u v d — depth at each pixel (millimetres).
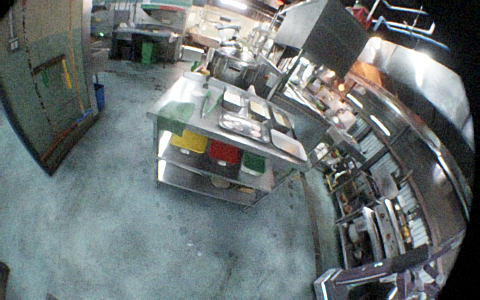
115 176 1203
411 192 996
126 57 2893
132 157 1394
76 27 531
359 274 684
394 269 392
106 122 1539
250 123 863
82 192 975
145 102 2023
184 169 1292
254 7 4882
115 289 651
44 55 404
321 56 765
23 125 457
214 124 744
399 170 1321
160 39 2492
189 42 4500
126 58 2916
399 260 404
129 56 2880
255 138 745
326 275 1068
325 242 1489
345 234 1468
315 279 1121
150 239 1002
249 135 786
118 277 720
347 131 2804
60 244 633
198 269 974
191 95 868
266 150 756
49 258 509
